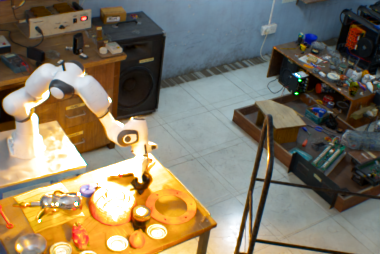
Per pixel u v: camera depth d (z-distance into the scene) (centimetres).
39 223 290.5
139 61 490.7
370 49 623.9
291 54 578.0
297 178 479.9
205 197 448.3
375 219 451.3
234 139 512.8
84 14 450.1
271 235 424.2
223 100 561.4
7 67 402.0
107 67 435.8
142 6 518.9
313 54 583.6
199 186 457.7
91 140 463.7
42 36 439.2
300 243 421.2
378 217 453.5
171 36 555.4
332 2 663.7
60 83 281.7
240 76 601.4
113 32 475.0
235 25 595.8
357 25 644.0
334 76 543.3
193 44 576.6
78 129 450.5
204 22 569.9
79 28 453.9
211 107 549.0
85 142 461.3
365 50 629.9
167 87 567.9
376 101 536.8
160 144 494.5
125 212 294.2
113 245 283.8
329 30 686.7
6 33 439.6
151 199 311.2
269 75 605.4
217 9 570.8
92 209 295.9
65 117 437.6
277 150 494.2
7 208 296.2
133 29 483.4
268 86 592.1
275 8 616.1
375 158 486.1
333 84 540.2
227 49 607.0
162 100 548.6
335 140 521.6
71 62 291.6
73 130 448.2
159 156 481.5
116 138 300.8
